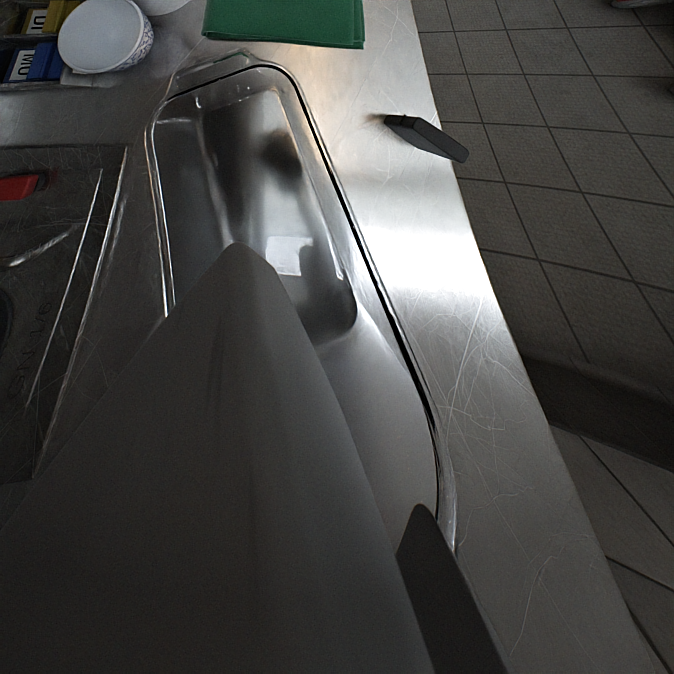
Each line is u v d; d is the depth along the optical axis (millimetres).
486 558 188
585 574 187
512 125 1032
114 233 242
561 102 1048
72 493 52
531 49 1114
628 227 938
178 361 52
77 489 51
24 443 208
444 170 235
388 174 237
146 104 276
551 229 939
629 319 884
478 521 190
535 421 198
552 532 189
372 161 241
